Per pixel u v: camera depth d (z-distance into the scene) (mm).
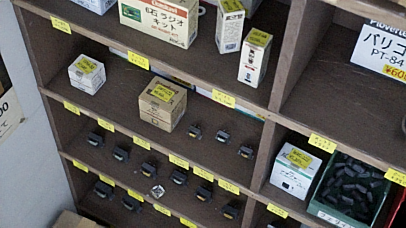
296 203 1295
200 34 1171
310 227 1400
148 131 1405
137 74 1518
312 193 1312
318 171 1349
